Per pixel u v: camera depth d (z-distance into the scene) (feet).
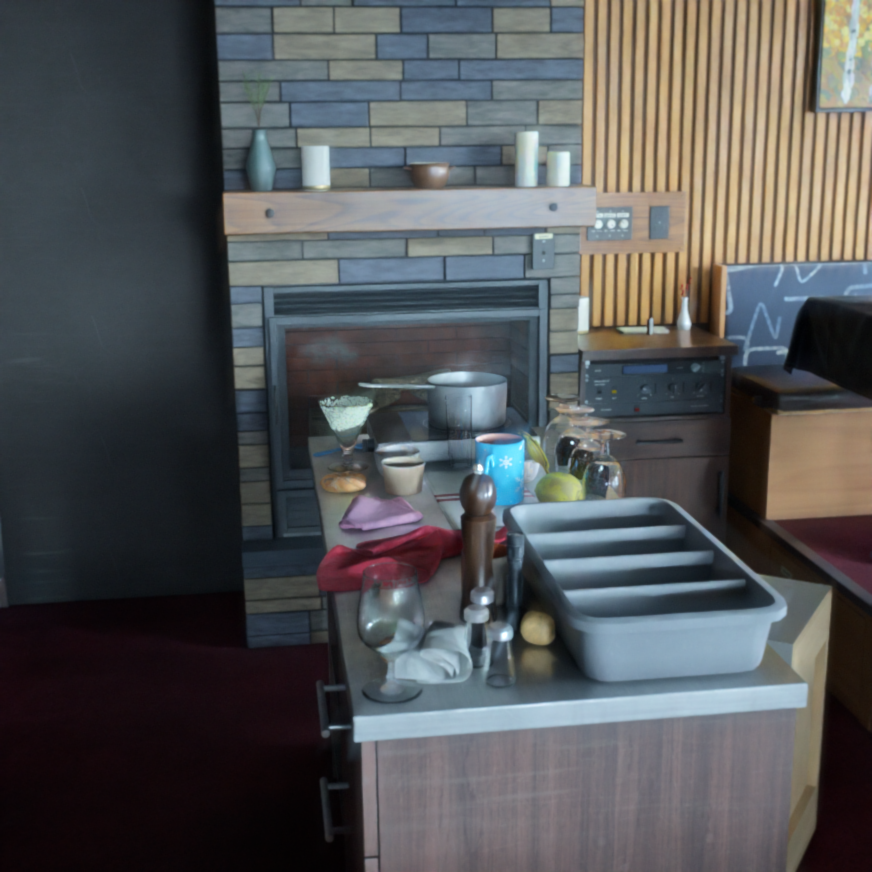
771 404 12.959
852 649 11.232
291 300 12.589
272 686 12.032
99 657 12.754
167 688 12.017
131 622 13.665
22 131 13.023
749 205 14.268
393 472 8.029
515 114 12.294
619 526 6.805
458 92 12.160
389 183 12.283
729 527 14.153
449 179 12.356
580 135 12.431
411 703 5.119
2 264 13.316
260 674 12.304
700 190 14.101
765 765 5.366
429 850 5.234
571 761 5.228
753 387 13.461
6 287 13.379
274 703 11.671
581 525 6.775
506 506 7.775
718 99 13.924
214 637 13.227
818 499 13.288
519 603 5.824
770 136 14.062
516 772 5.203
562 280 12.749
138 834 9.505
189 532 14.318
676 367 13.338
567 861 5.342
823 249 14.474
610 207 13.941
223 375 13.937
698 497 13.612
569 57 12.205
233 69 11.802
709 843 5.421
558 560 5.933
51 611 14.012
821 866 8.983
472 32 12.038
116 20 12.893
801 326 12.396
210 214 13.496
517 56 12.129
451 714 5.060
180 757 10.677
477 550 5.843
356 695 5.198
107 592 14.352
